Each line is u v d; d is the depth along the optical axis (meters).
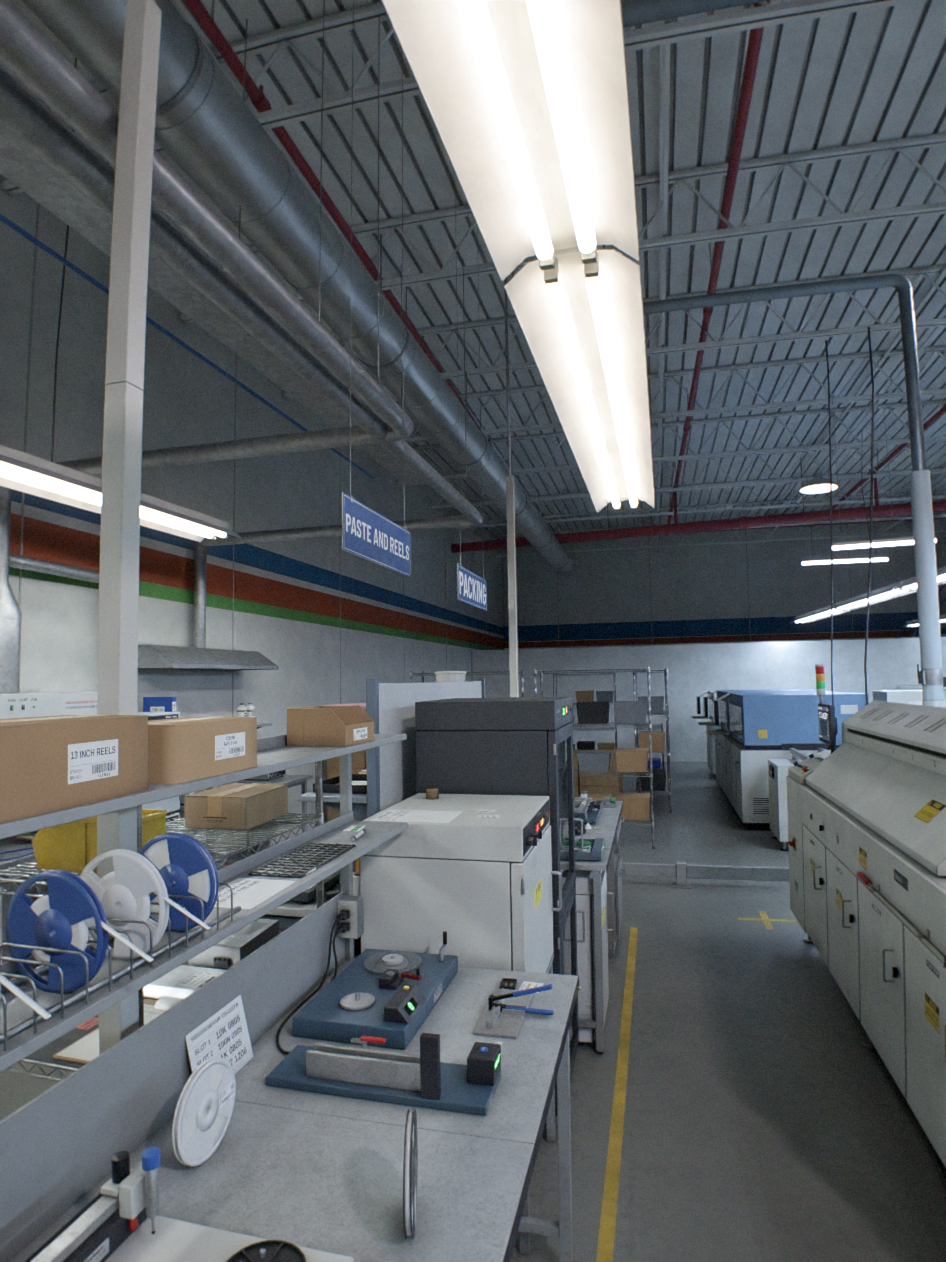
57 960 1.001
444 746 2.919
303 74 4.272
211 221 1.875
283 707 7.743
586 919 3.396
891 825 2.856
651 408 9.940
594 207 1.465
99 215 2.299
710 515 16.659
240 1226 1.106
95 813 0.987
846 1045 3.294
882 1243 2.084
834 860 3.545
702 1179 2.422
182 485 6.149
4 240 4.391
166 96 2.590
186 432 6.219
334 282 3.960
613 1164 2.519
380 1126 1.377
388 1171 1.243
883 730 3.659
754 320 7.452
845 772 3.872
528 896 2.243
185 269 2.038
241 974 1.673
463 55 1.082
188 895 1.258
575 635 18.921
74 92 1.407
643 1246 2.126
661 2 2.560
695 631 18.201
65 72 1.374
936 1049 2.215
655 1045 3.370
